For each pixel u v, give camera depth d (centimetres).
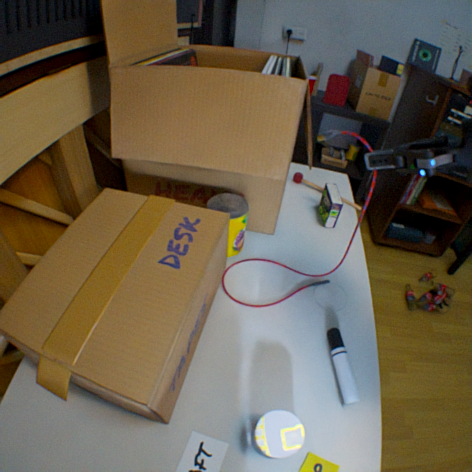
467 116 97.9
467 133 20.9
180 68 37.3
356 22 122.0
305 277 51.8
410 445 83.2
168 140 43.5
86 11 32.5
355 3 113.9
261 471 28.0
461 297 141.7
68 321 27.0
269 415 29.5
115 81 39.2
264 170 44.0
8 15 19.0
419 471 74.0
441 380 104.0
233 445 30.3
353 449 30.0
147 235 37.6
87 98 44.7
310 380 37.6
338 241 59.8
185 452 29.0
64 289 29.9
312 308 46.9
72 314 27.7
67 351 24.5
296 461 29.0
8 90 26.6
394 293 141.8
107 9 32.0
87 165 50.9
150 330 27.8
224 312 45.1
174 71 37.6
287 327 43.9
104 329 27.1
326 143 175.5
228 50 61.5
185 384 35.9
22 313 26.6
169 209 42.0
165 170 51.6
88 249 34.9
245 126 40.8
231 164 44.2
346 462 28.7
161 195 56.2
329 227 62.8
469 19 93.9
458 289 146.4
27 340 24.5
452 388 100.3
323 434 31.7
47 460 24.4
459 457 74.4
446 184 161.1
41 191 45.4
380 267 155.4
